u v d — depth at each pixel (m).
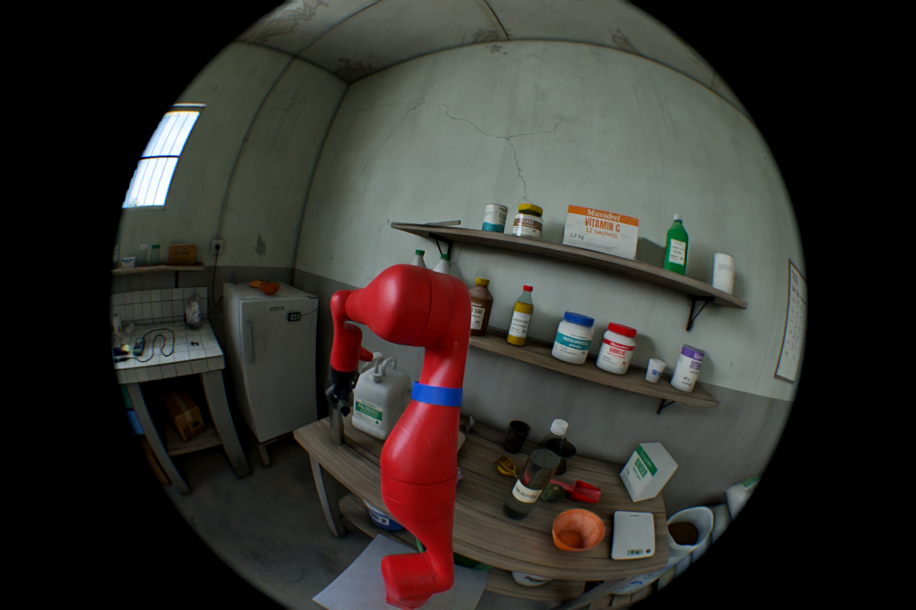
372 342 1.247
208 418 0.795
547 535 0.430
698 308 0.608
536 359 0.691
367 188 1.230
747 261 0.454
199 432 0.642
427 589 0.168
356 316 0.406
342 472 0.562
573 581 0.445
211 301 1.016
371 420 0.761
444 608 0.224
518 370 0.928
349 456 0.638
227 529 0.336
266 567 0.277
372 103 1.228
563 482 0.657
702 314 0.599
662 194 0.642
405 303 0.236
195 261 0.850
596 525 0.397
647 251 0.698
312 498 0.950
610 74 0.622
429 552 0.231
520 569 0.323
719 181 0.481
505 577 0.545
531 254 0.888
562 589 0.409
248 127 0.848
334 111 1.388
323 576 0.438
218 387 0.744
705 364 0.587
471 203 0.978
